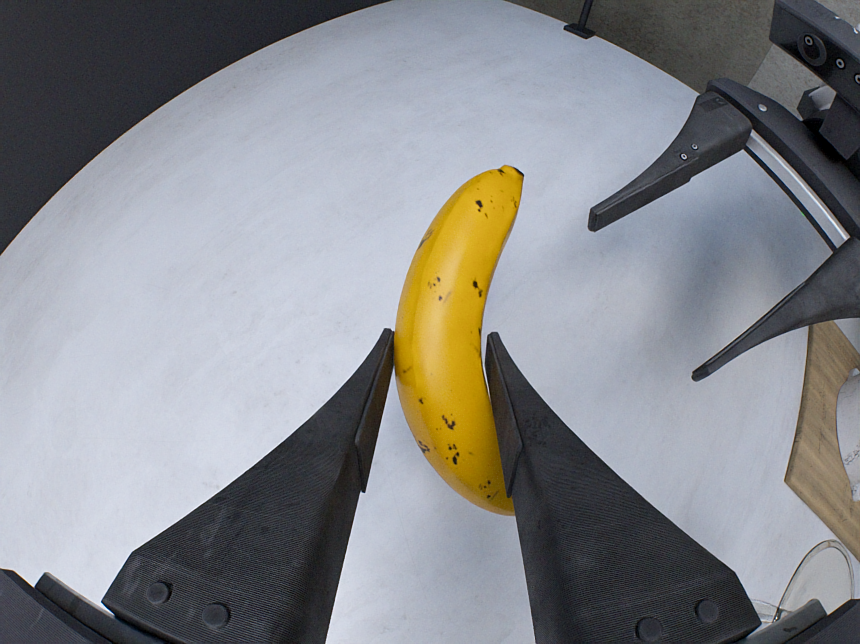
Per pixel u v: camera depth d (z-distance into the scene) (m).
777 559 0.200
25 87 0.216
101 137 0.377
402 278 0.309
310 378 0.267
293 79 0.455
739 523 0.221
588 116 0.446
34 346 0.253
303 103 0.423
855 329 0.327
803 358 0.298
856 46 0.054
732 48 0.528
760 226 0.388
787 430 0.259
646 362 0.287
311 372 0.269
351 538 0.219
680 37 0.606
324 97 0.429
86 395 0.241
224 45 0.453
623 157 0.410
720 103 0.141
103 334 0.268
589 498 0.063
